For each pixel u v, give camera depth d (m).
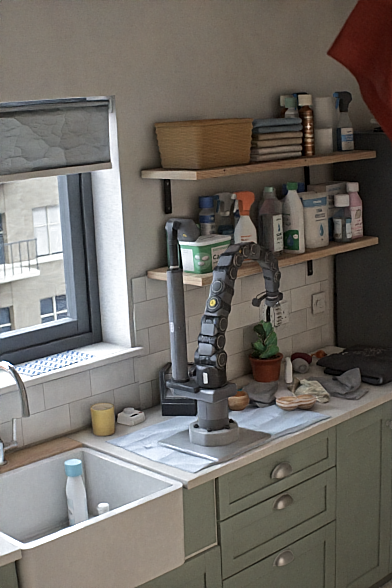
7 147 3.005
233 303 3.768
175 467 2.926
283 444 3.110
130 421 3.328
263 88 3.772
